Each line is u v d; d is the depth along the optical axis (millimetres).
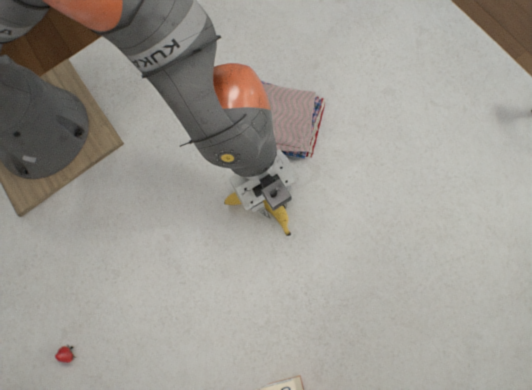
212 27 764
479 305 1020
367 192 1120
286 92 1175
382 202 1110
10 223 1178
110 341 1068
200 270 1100
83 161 1192
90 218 1163
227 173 1166
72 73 1276
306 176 1146
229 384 1018
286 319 1050
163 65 738
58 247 1147
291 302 1060
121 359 1054
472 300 1024
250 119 830
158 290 1094
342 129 1174
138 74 1276
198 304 1077
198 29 734
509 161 1111
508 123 1140
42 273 1131
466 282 1037
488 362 982
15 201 1176
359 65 1224
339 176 1138
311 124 1148
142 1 659
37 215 1178
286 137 1146
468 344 997
